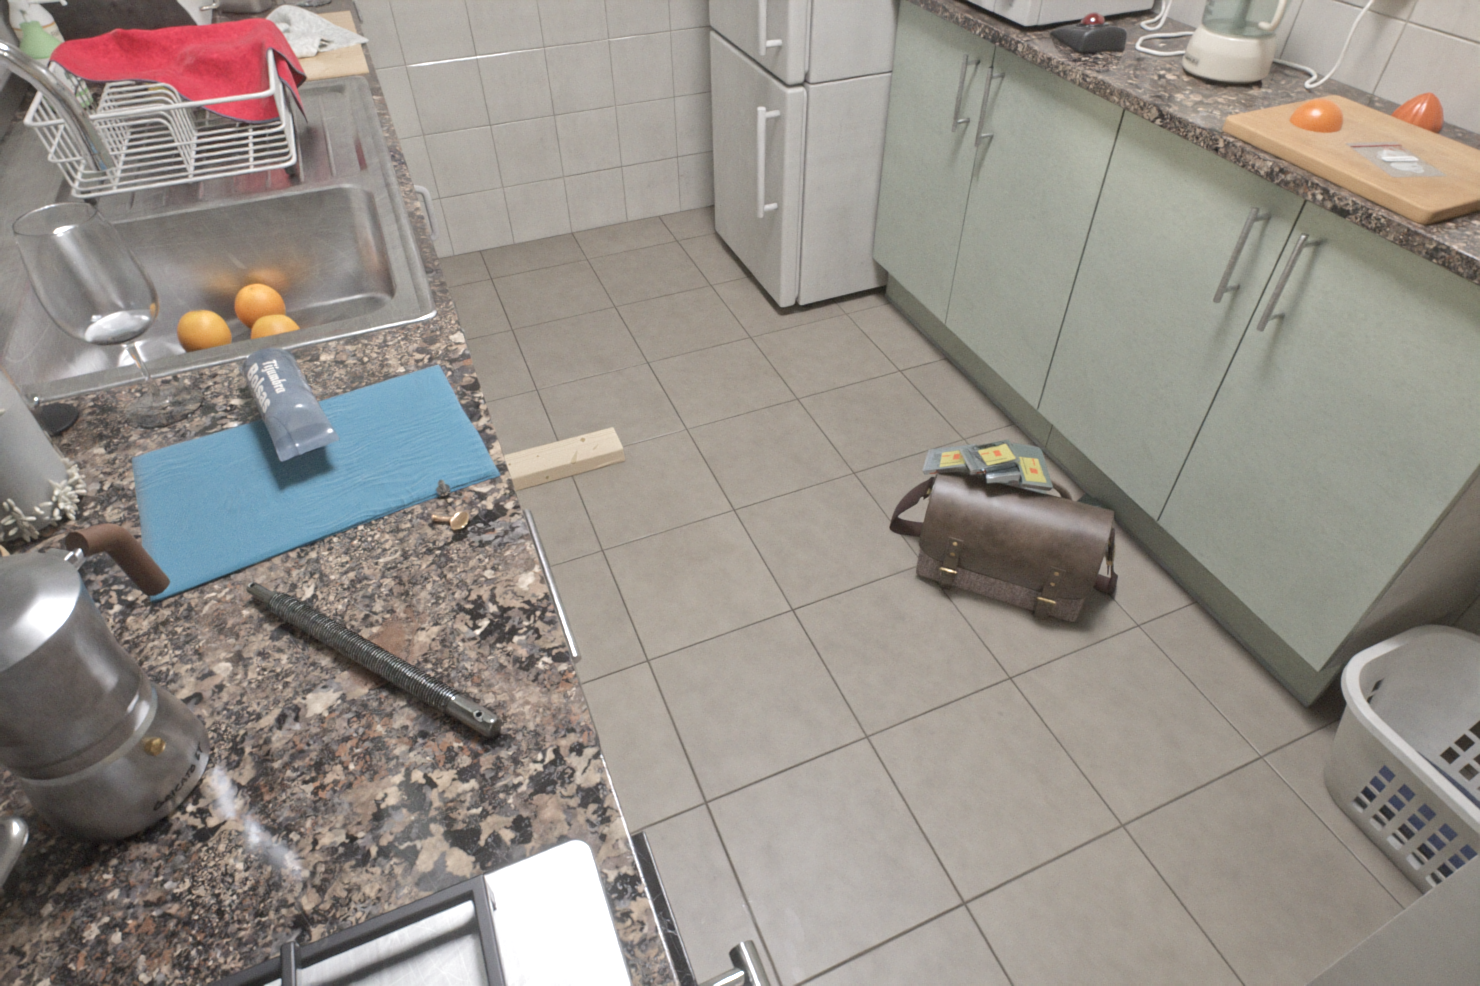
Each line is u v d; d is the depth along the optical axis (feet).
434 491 2.554
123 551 1.772
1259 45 4.921
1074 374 6.233
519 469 6.774
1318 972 4.293
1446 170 4.045
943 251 7.348
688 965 1.745
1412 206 3.808
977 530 5.570
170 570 2.331
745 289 9.021
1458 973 3.421
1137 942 4.394
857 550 6.349
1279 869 4.661
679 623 5.864
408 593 2.287
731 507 6.677
